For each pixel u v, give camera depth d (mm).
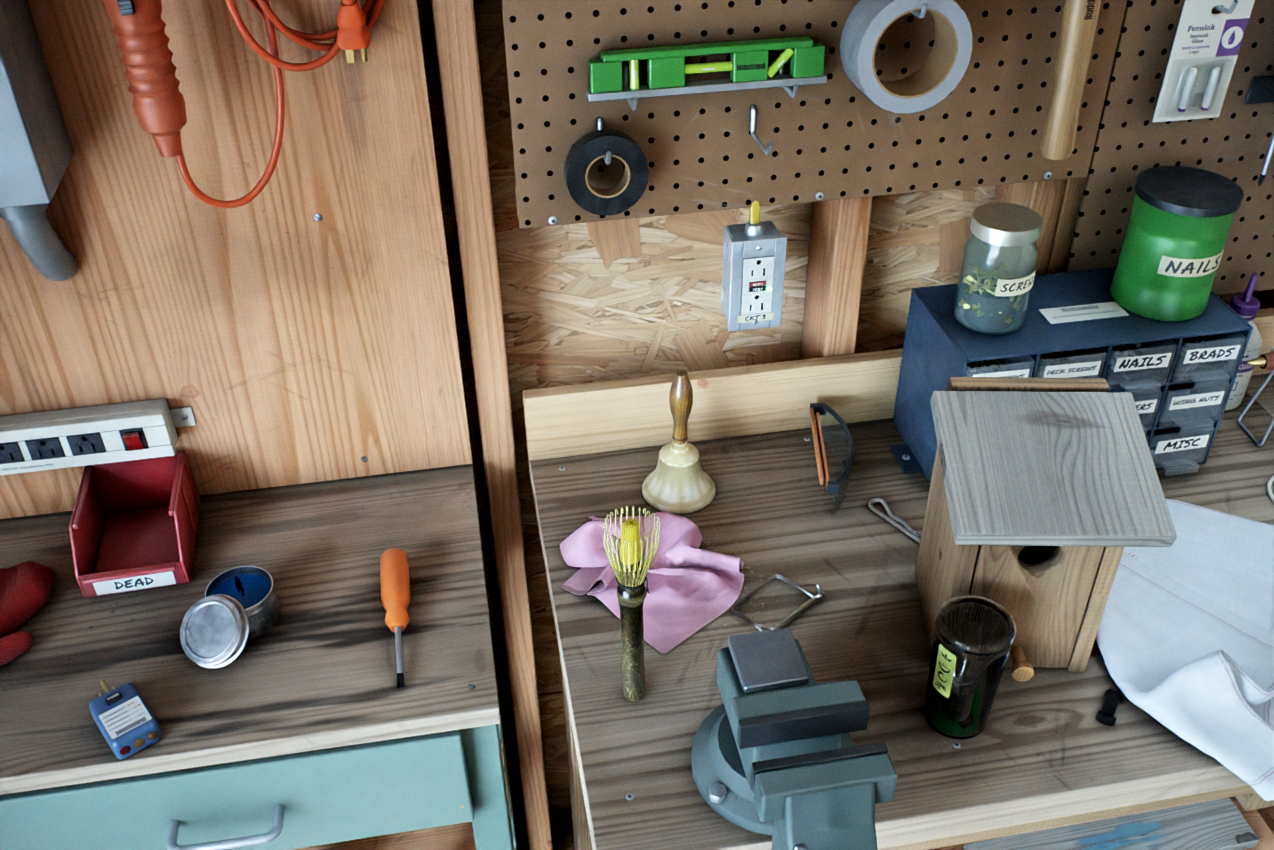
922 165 1221
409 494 1322
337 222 1154
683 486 1284
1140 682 1072
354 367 1254
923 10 1028
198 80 1050
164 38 954
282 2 1024
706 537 1256
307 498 1319
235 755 1050
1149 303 1238
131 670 1117
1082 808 1010
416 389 1284
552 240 1325
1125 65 1193
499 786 1159
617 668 1110
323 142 1104
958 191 1377
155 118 973
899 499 1301
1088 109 1215
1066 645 1077
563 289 1364
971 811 982
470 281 1237
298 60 1055
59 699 1089
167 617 1173
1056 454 995
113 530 1268
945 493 1069
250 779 1067
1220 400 1283
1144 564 1205
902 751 1027
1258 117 1256
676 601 1176
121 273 1146
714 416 1374
